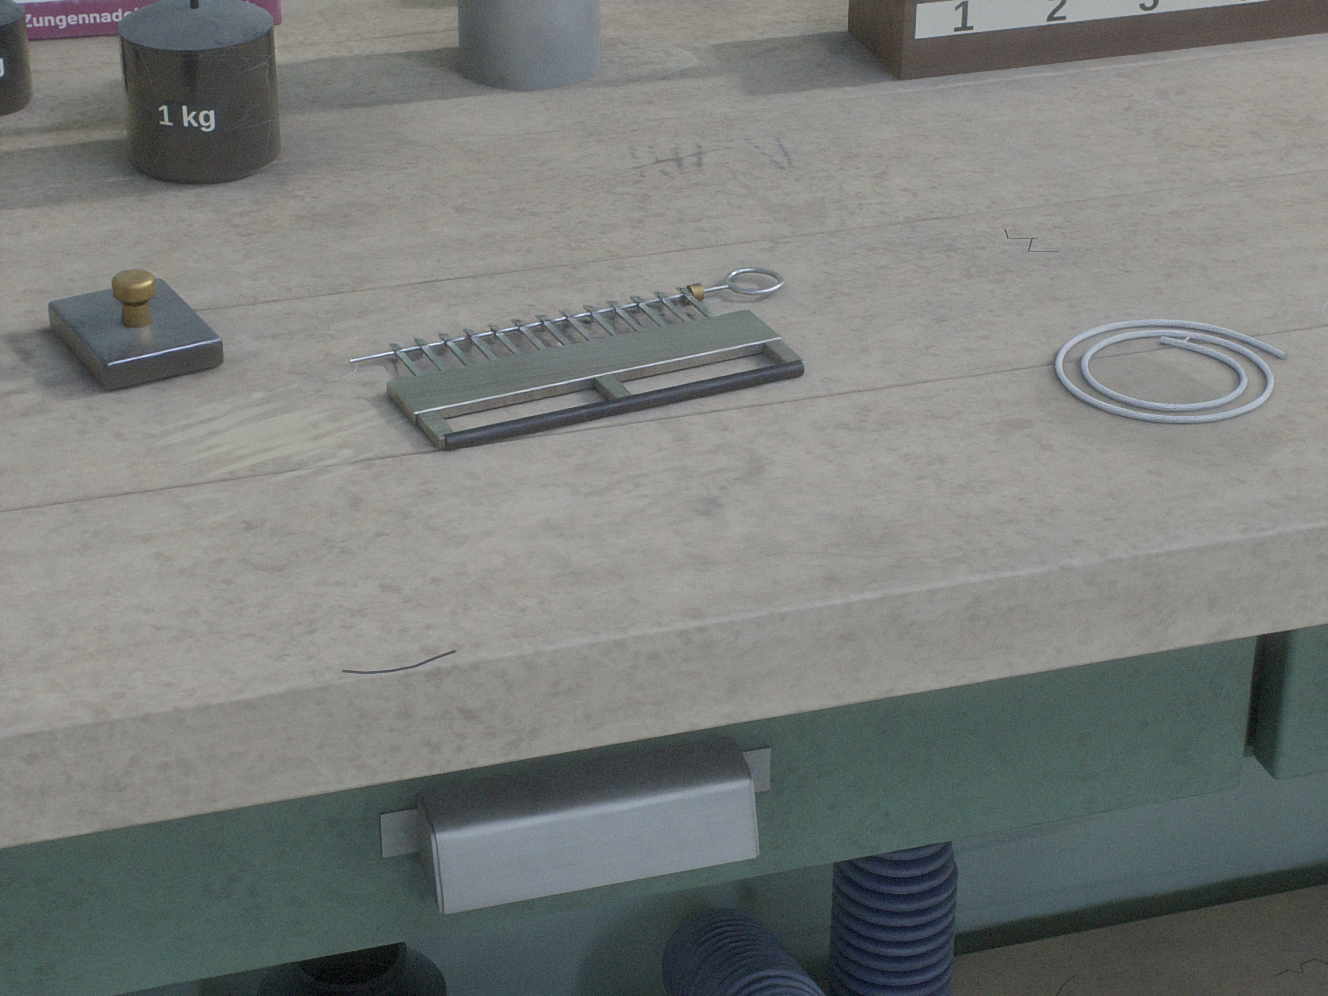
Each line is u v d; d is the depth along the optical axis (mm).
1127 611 847
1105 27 1184
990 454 890
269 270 1007
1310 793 1733
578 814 904
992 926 1707
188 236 1032
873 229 1038
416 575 825
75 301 958
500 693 795
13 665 784
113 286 935
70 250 1021
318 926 918
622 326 968
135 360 923
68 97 1149
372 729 788
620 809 908
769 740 937
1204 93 1155
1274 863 1750
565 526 850
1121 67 1183
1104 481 875
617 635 799
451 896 896
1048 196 1064
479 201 1060
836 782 953
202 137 1062
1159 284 998
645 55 1192
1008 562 832
